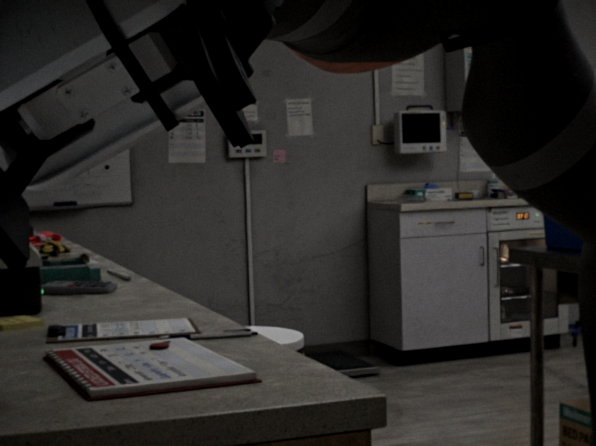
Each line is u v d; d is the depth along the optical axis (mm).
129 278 2393
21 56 406
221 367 1285
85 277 2395
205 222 5946
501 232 6025
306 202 6135
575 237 2894
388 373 5760
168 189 5867
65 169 417
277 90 6043
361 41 862
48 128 412
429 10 868
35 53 402
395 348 6370
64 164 423
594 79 935
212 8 379
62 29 405
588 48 6712
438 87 6373
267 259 6076
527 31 874
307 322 6176
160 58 406
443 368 5835
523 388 5245
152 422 1077
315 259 6172
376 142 6245
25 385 1263
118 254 5795
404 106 6306
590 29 6711
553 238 2989
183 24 380
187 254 5922
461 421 4645
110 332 1631
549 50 888
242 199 6009
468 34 886
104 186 5734
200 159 5916
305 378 1262
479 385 5362
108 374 1260
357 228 6247
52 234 3626
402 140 6103
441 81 6377
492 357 6091
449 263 5936
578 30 6681
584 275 1077
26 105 405
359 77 6202
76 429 1052
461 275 5964
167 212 5872
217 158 5949
